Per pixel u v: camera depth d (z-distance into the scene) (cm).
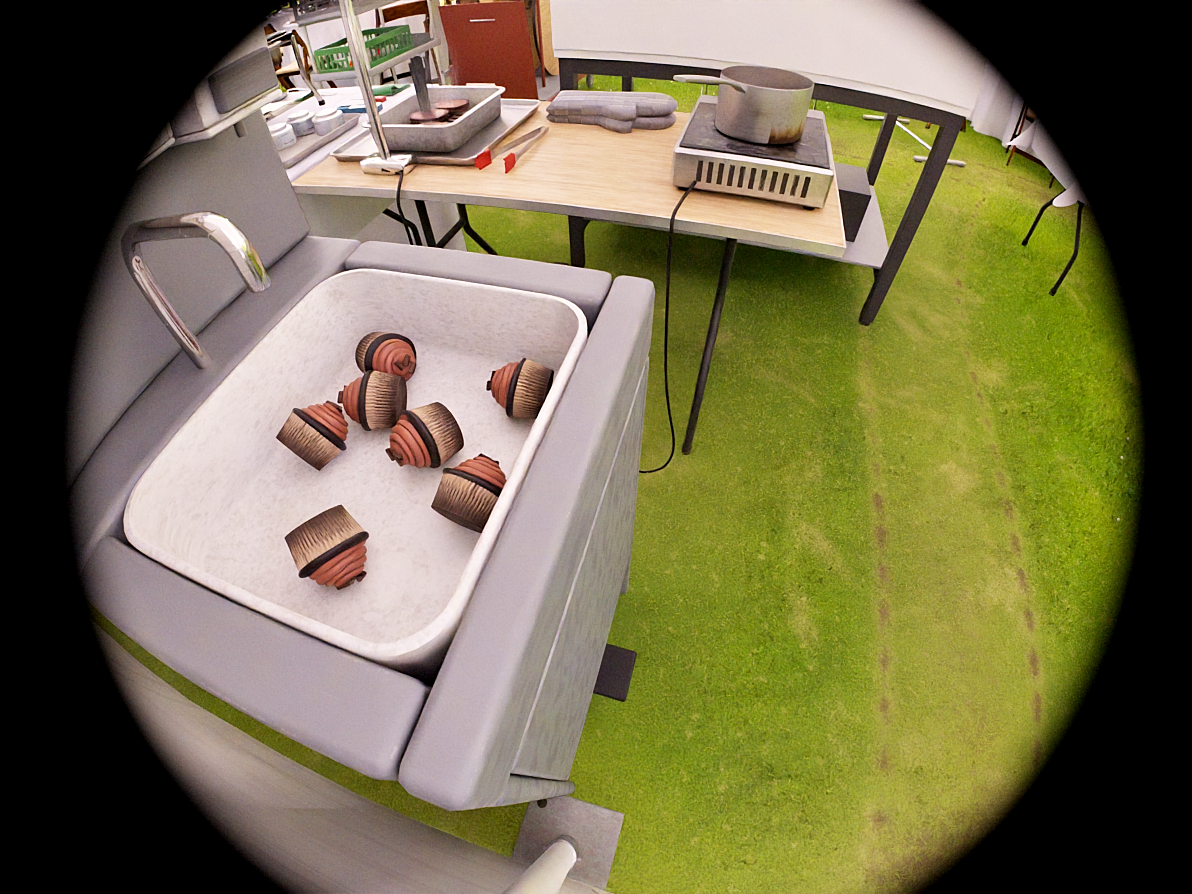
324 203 115.4
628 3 122.8
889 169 281.9
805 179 81.7
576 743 73.9
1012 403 159.6
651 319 51.7
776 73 87.8
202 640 27.1
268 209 49.4
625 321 45.2
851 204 168.1
